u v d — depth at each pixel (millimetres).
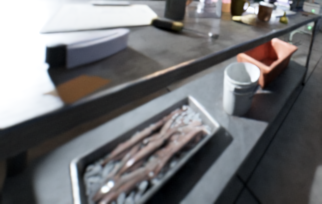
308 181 783
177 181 544
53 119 158
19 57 224
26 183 479
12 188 464
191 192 523
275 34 613
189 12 666
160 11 608
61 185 487
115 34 283
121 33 285
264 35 537
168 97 901
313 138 1026
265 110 931
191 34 427
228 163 625
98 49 244
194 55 317
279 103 1010
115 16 449
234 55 404
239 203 661
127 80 216
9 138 138
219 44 393
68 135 799
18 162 493
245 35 499
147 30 401
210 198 517
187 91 973
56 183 490
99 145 566
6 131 136
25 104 159
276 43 1640
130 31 377
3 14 349
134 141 600
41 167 519
